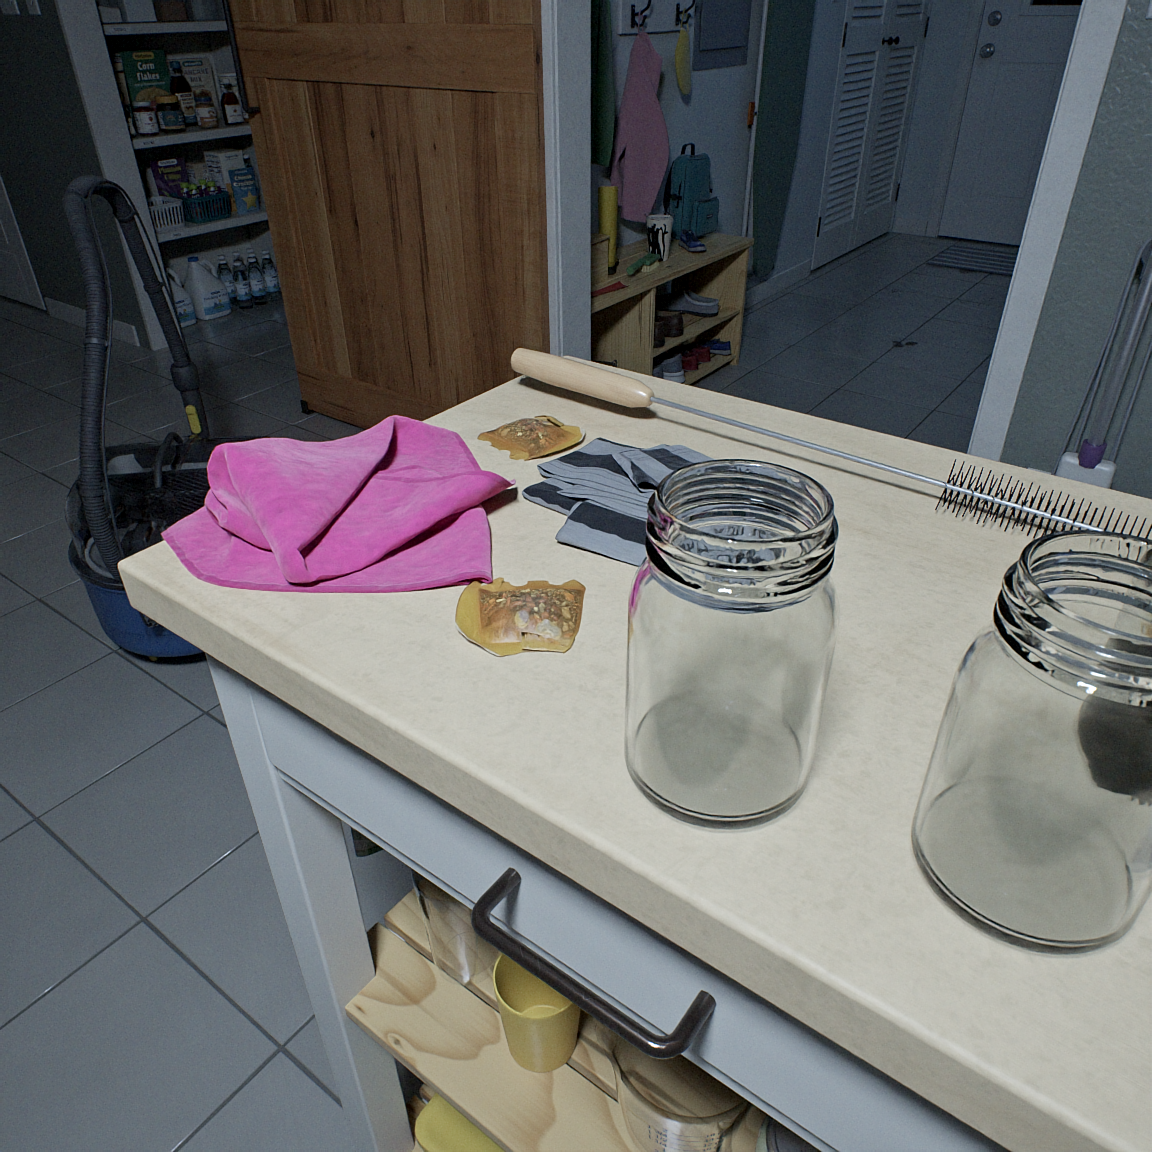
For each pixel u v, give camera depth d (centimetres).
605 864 35.5
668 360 303.4
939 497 59.0
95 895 139.9
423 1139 89.2
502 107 200.8
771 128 344.3
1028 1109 27.3
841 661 44.6
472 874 47.1
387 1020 73.7
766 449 65.4
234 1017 122.9
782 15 323.2
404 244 240.2
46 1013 123.6
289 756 55.1
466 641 46.3
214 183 371.2
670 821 36.1
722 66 318.6
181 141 348.3
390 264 247.0
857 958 30.9
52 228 362.0
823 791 37.4
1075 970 30.5
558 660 44.9
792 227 409.1
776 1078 38.3
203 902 138.6
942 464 63.0
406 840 50.2
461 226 225.3
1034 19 435.3
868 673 43.8
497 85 199.0
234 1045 119.6
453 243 229.5
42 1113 112.5
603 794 37.4
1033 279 155.4
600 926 41.5
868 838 35.3
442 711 41.8
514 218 212.6
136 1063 117.7
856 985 30.1
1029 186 468.3
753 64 336.0
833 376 324.8
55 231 361.6
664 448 63.0
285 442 58.0
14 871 143.9
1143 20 132.6
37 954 131.3
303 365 290.9
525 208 209.4
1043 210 149.9
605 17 239.6
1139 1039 28.4
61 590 212.3
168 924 135.3
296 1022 122.2
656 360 305.6
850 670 44.0
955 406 300.2
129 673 185.9
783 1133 55.0
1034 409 166.2
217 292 387.5
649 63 271.9
